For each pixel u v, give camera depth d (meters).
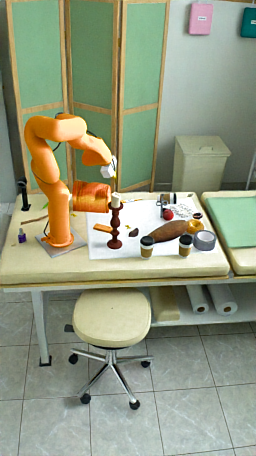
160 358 2.150
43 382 2.001
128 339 1.639
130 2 2.450
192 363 2.132
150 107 3.004
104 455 1.711
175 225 1.863
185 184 3.178
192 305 2.083
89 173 3.261
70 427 1.813
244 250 1.863
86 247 1.830
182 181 3.161
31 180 3.135
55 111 2.966
